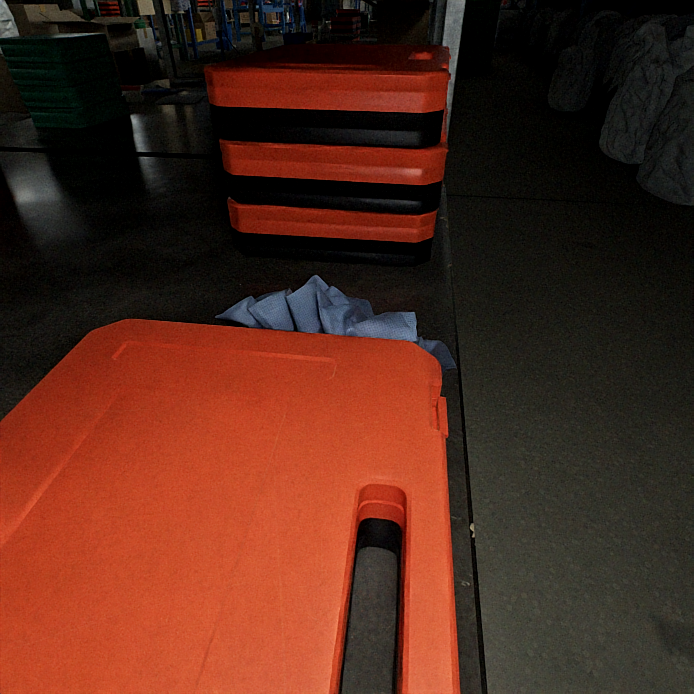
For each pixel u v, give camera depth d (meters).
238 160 0.647
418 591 0.235
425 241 0.690
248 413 0.340
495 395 0.762
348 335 0.429
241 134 0.631
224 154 0.662
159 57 5.443
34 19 3.330
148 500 0.281
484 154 1.957
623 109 1.771
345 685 0.277
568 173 1.737
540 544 0.553
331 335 0.417
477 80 3.781
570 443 0.679
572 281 1.070
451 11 0.936
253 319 0.524
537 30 4.756
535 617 0.487
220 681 0.205
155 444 0.317
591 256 1.173
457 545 0.348
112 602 0.233
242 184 0.667
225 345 0.405
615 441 0.681
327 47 0.846
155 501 0.281
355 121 0.591
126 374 0.374
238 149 0.636
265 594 0.235
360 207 0.654
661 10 3.393
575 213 1.410
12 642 0.219
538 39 4.639
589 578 0.520
